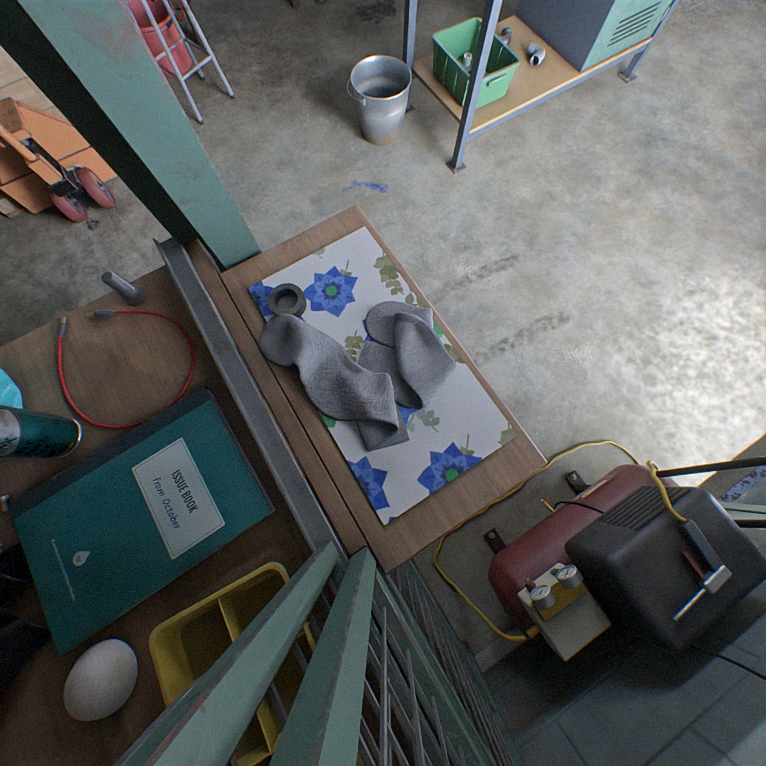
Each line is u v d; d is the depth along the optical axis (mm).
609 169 1744
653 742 642
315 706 147
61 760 395
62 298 1582
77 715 380
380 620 387
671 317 1511
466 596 1183
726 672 676
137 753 111
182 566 434
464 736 357
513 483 473
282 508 468
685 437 1366
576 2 1532
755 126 1809
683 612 690
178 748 109
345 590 301
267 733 379
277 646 191
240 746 393
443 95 1642
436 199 1707
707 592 711
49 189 1447
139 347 538
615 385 1429
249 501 454
